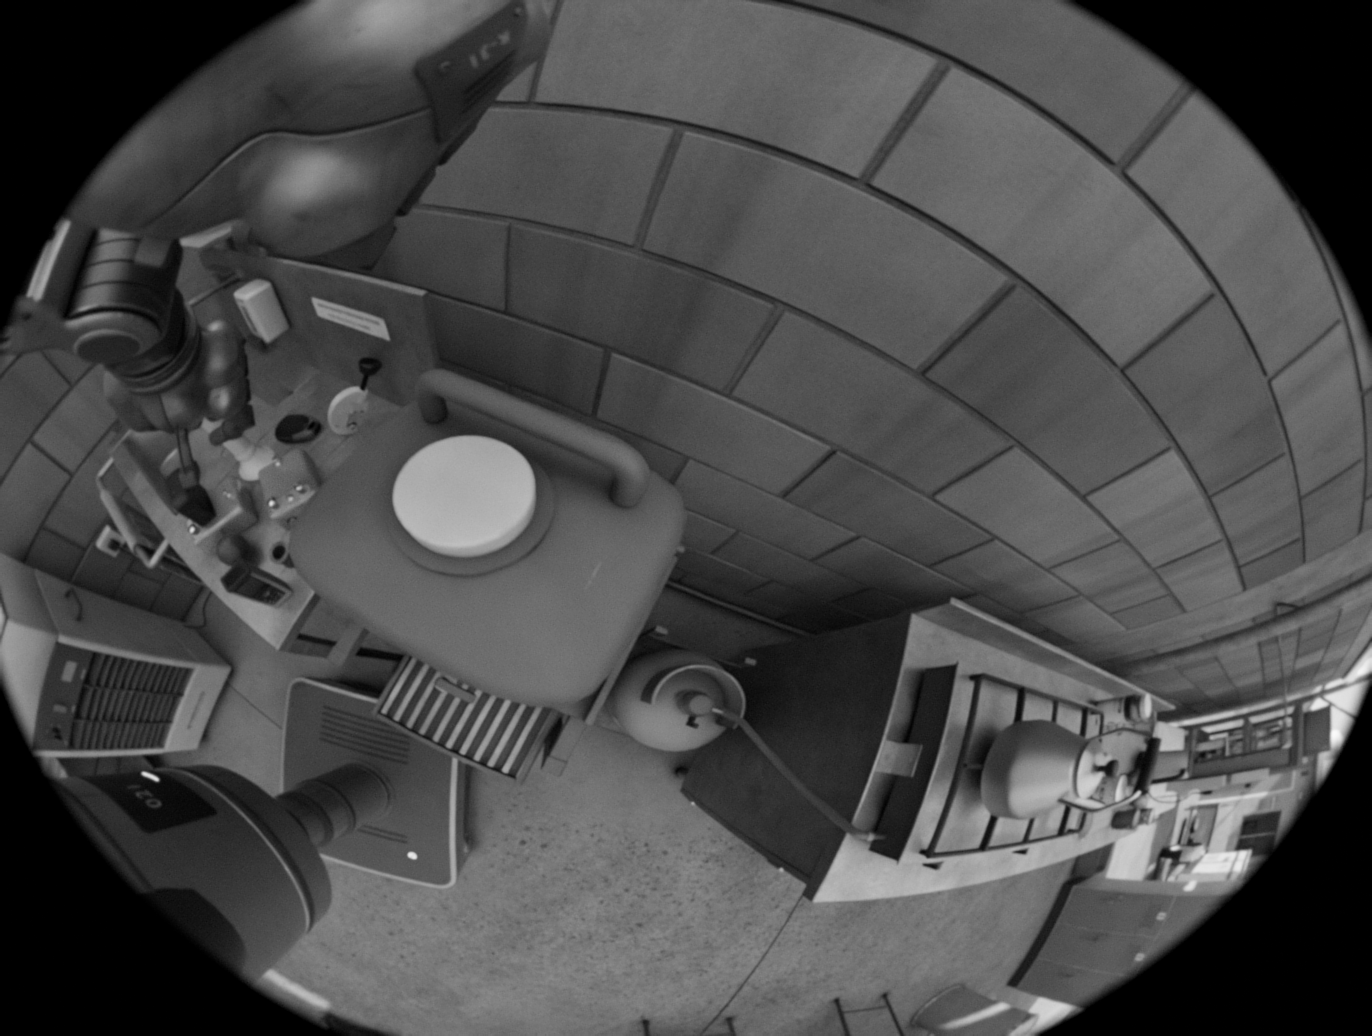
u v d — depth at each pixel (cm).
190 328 12.2
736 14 11.4
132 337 6.3
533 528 28.7
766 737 79.8
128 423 12.5
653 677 84.1
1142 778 17.9
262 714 75.4
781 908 85.7
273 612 37.4
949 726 43.8
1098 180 13.8
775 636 148.4
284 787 51.7
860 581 98.3
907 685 55.3
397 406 59.6
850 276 37.4
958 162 20.5
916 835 33.8
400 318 39.4
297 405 53.1
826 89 18.2
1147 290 19.8
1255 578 32.4
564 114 25.8
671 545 35.3
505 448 28.3
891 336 42.2
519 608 26.8
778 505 82.1
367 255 9.5
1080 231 19.8
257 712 74.9
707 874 91.7
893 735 50.2
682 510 37.6
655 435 75.5
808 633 145.2
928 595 92.9
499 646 25.7
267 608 37.3
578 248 44.2
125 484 44.0
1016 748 35.2
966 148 18.7
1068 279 25.1
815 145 24.6
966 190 22.8
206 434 55.6
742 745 86.3
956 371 42.3
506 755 62.2
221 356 17.5
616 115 25.9
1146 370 27.1
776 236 36.0
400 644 24.6
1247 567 32.9
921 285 34.8
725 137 26.6
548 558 29.1
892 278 35.6
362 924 41.6
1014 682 50.8
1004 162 18.1
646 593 32.5
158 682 41.6
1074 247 21.7
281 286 37.6
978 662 61.5
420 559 25.0
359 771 61.7
